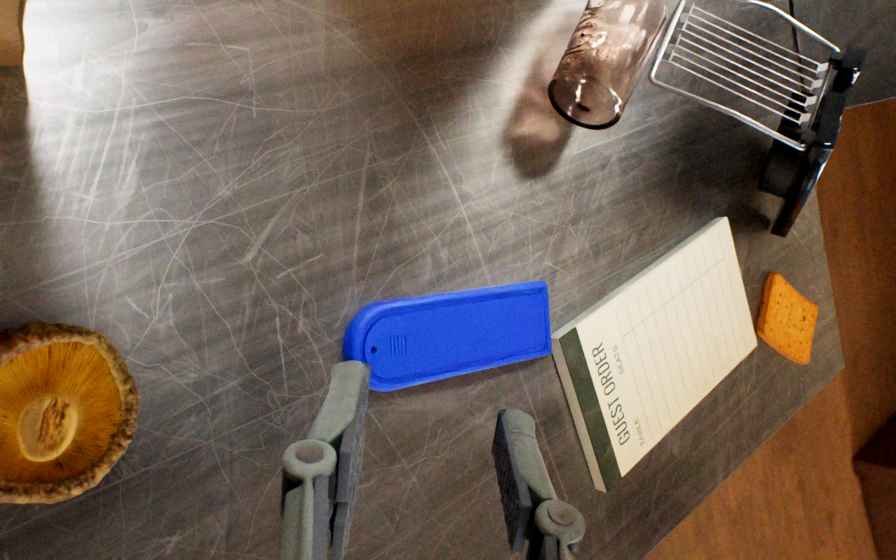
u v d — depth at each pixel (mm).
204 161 232
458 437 297
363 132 269
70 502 207
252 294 241
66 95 207
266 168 245
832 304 508
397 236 278
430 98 289
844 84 385
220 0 235
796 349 466
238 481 238
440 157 292
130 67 218
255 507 242
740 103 434
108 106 214
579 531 185
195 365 230
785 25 468
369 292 270
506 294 304
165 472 224
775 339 449
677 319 379
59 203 206
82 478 194
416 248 284
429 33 289
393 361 266
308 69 255
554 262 333
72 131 208
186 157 228
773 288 448
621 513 362
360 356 259
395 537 277
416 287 284
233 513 237
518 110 319
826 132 363
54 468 192
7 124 199
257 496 242
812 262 490
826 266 503
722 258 406
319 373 257
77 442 194
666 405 373
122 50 217
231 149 237
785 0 468
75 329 192
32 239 202
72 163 208
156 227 222
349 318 265
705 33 411
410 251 282
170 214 225
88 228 210
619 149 363
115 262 215
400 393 279
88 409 194
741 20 435
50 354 186
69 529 207
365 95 270
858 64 377
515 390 317
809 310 477
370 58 271
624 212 365
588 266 348
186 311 228
